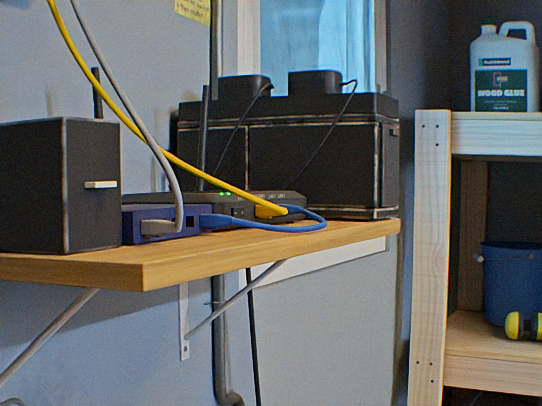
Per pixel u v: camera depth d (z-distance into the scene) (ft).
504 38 5.989
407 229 6.410
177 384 3.215
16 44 2.161
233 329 3.644
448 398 8.281
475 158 7.530
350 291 5.162
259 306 3.884
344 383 5.209
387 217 2.774
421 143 5.821
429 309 6.027
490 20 6.112
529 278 6.696
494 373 5.968
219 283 3.386
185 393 3.282
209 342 3.441
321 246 2.169
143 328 2.951
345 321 5.117
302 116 2.689
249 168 2.828
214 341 3.451
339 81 2.756
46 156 1.500
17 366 1.933
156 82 2.874
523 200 7.515
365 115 2.575
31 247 1.559
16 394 2.318
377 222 2.653
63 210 1.503
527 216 7.523
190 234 1.955
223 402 3.531
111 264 1.411
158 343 3.057
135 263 1.385
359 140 2.602
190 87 3.103
